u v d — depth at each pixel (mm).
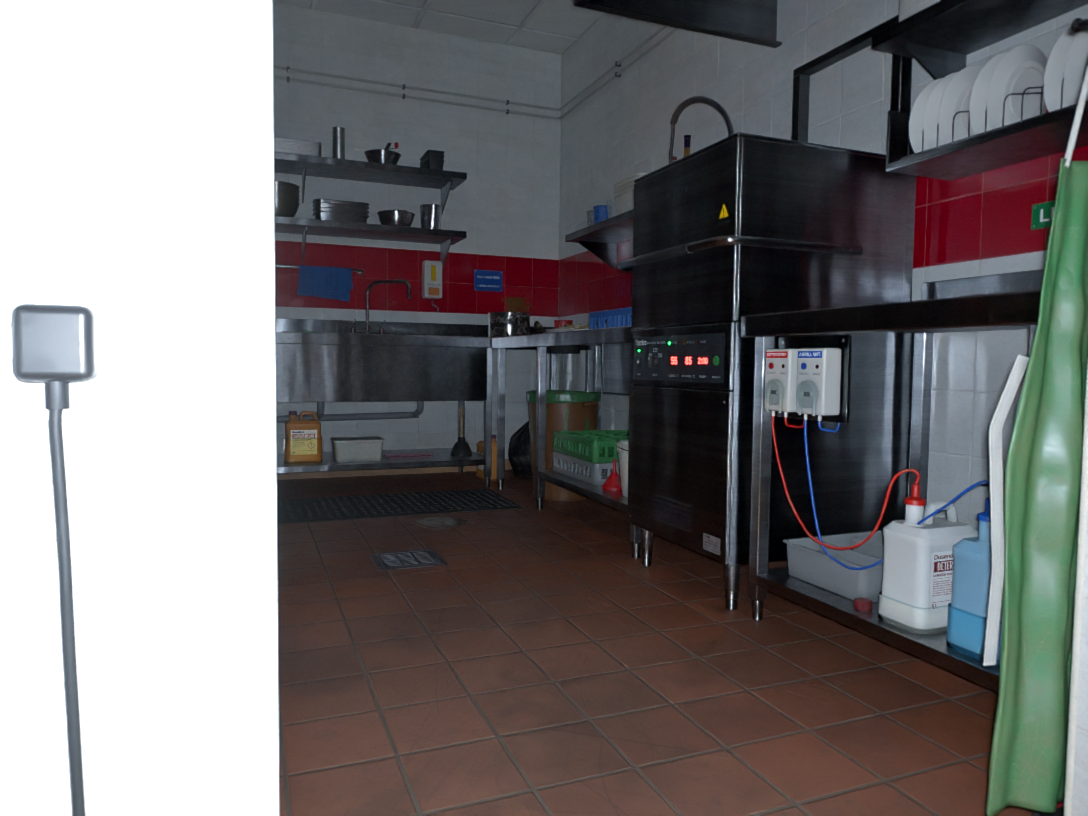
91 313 391
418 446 4993
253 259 446
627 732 1518
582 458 3451
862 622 1803
